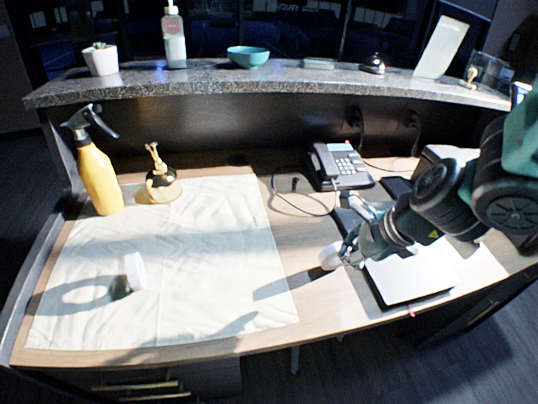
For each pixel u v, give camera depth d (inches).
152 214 23.83
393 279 18.64
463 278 19.58
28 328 14.32
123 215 23.49
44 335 14.17
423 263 19.89
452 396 34.04
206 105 29.20
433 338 36.11
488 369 36.66
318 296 18.22
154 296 17.42
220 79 21.43
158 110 28.39
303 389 36.48
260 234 22.65
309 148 30.64
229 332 15.86
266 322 16.52
